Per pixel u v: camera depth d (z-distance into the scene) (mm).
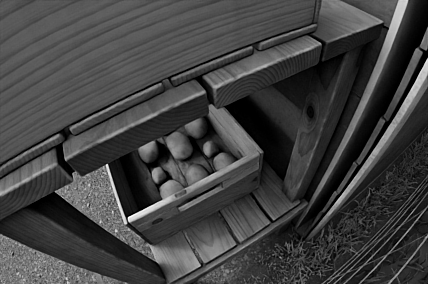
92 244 243
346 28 220
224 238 543
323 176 527
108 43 124
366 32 227
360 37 227
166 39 143
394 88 375
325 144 420
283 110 568
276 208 580
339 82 291
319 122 360
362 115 360
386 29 256
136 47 135
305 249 763
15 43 93
